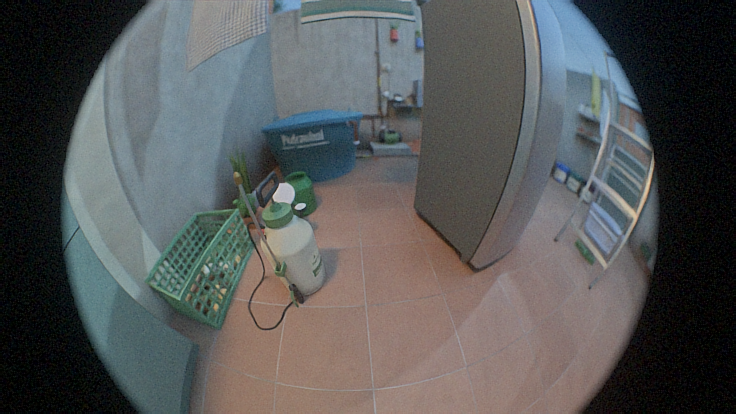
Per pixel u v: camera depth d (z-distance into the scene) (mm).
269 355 380
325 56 1435
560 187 1330
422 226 892
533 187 370
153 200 384
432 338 427
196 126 621
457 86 436
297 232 471
